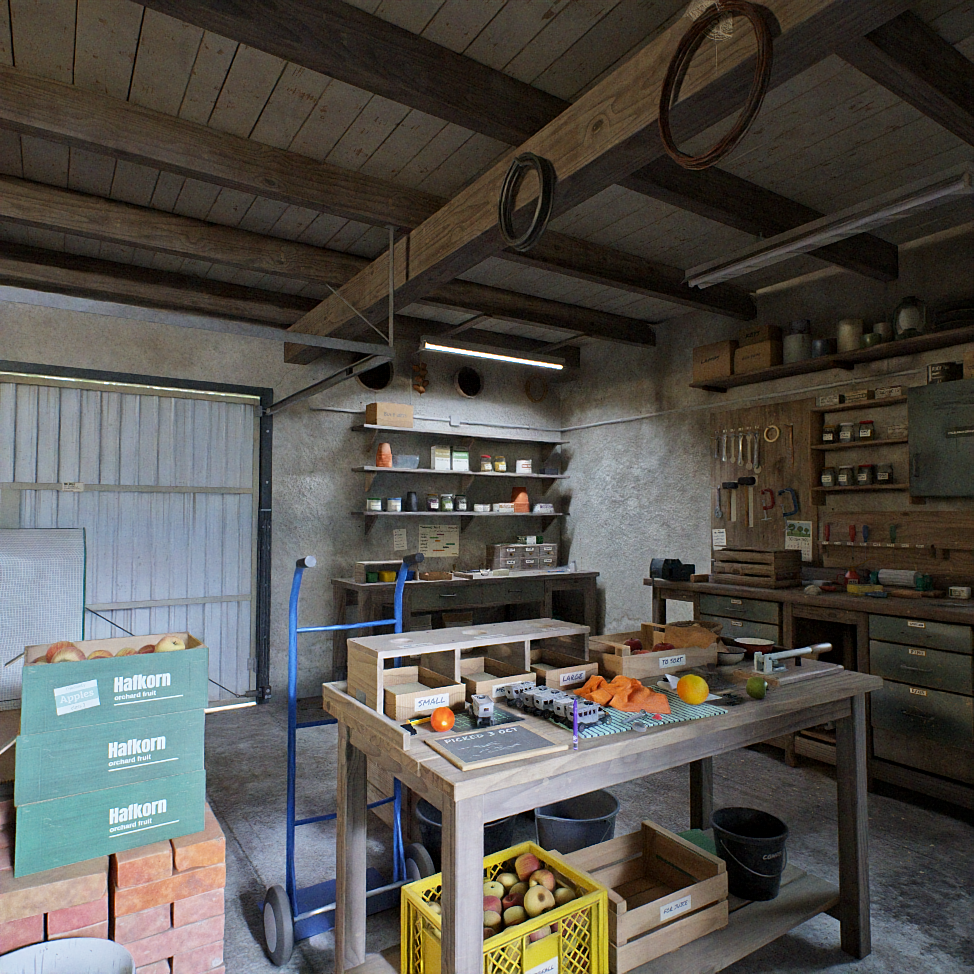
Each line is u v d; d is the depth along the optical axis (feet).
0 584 7.967
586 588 17.945
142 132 7.938
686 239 11.726
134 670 5.492
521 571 17.918
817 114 8.109
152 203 10.423
